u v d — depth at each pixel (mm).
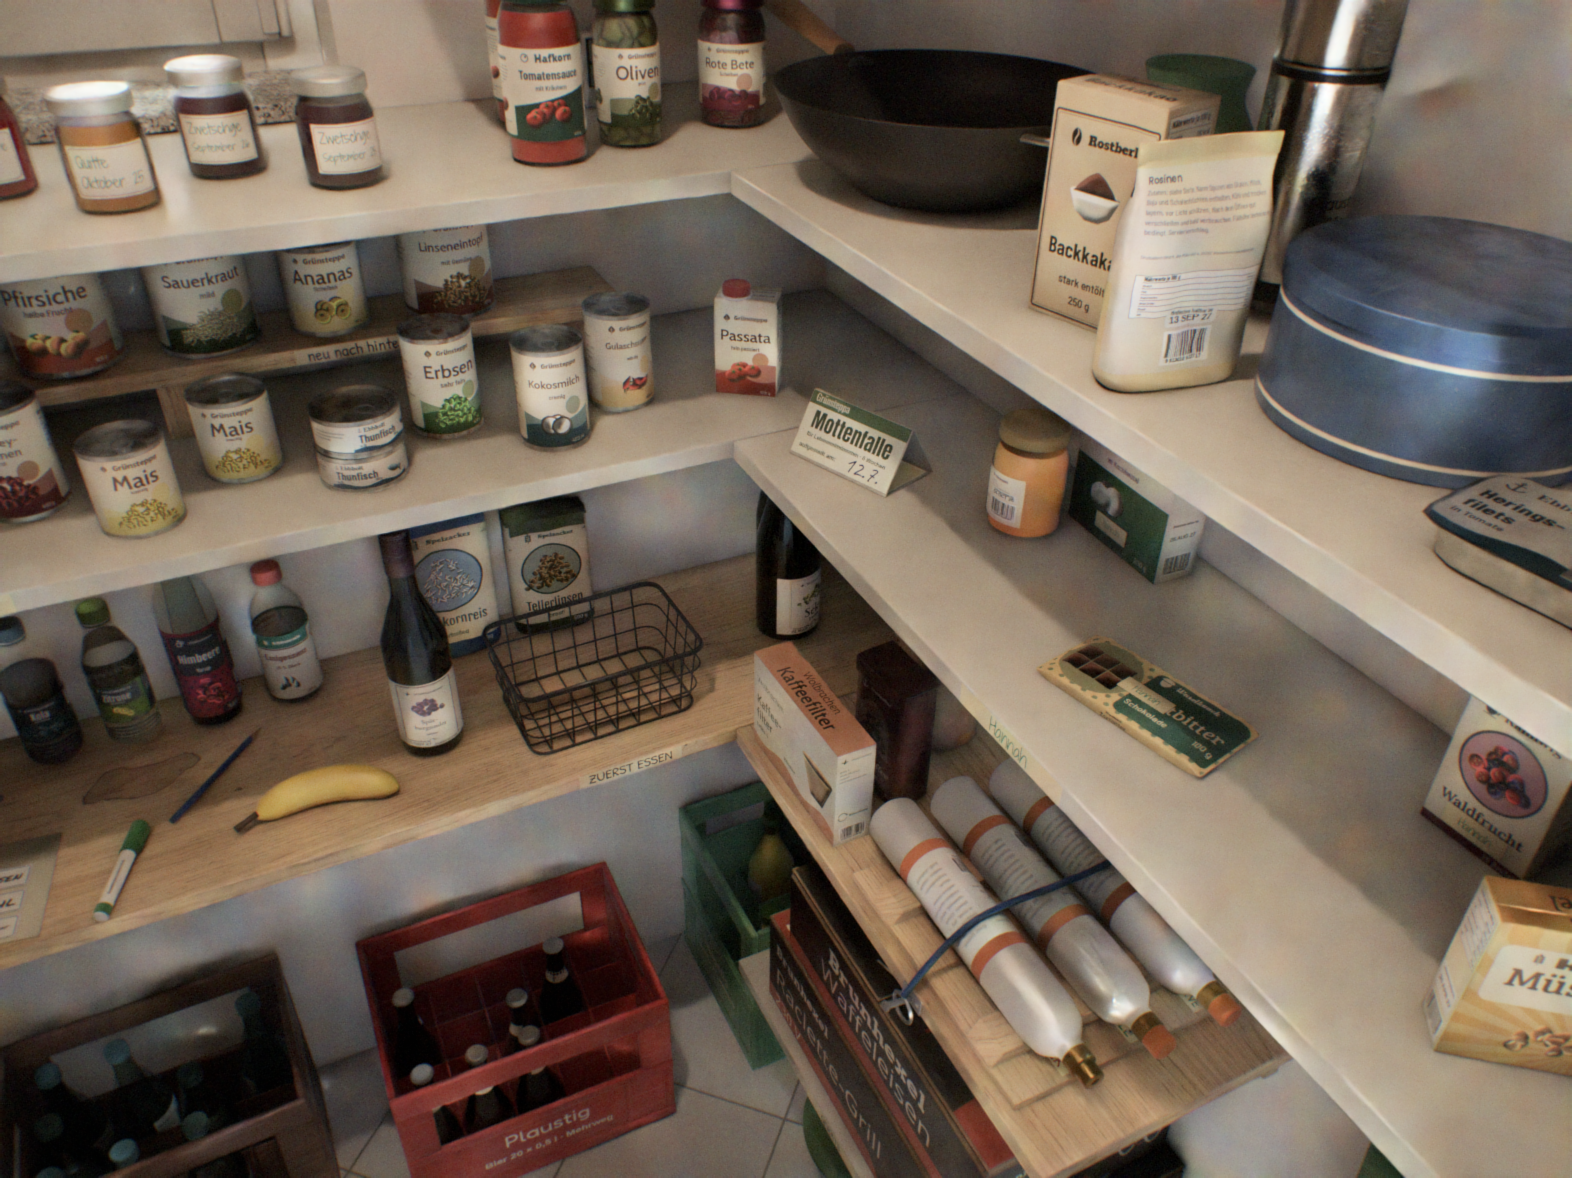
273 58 1324
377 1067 1990
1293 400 682
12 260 898
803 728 1327
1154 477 687
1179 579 1071
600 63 1126
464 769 1428
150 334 1278
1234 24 931
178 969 1756
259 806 1339
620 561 1734
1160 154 662
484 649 1620
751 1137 1902
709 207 1514
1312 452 675
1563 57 721
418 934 1882
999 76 1140
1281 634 1006
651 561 1759
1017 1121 1071
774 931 1607
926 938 1224
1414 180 826
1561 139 733
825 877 1485
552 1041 1708
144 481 1069
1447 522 572
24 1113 1644
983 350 812
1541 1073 670
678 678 1570
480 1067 1672
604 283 1428
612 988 2043
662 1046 1824
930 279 889
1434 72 795
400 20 1253
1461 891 778
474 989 2002
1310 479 649
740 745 1496
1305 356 668
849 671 1596
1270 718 916
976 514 1157
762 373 1344
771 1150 1886
